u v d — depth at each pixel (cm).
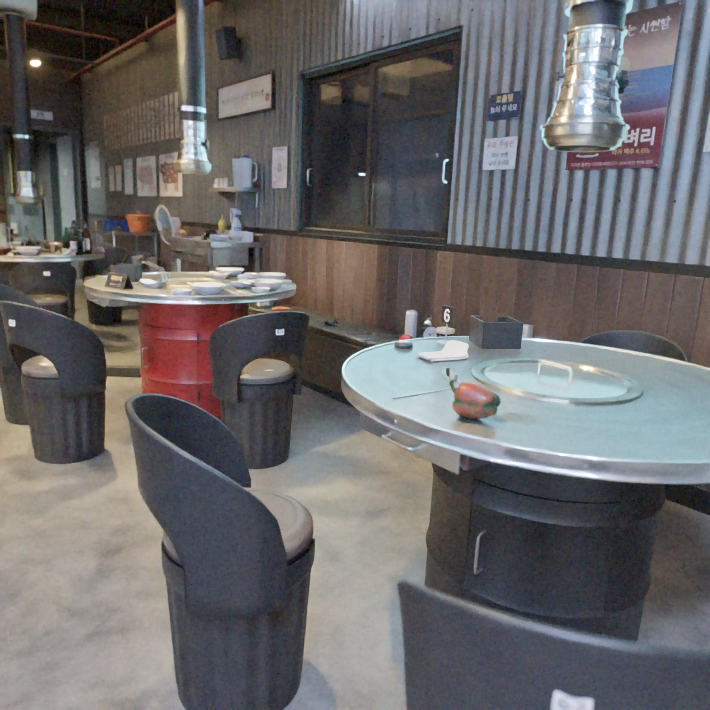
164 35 600.5
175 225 560.5
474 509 144.4
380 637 161.6
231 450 152.2
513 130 291.9
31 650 151.2
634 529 138.5
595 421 124.8
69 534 205.2
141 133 671.4
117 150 745.1
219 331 246.1
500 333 190.9
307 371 383.5
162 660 149.9
